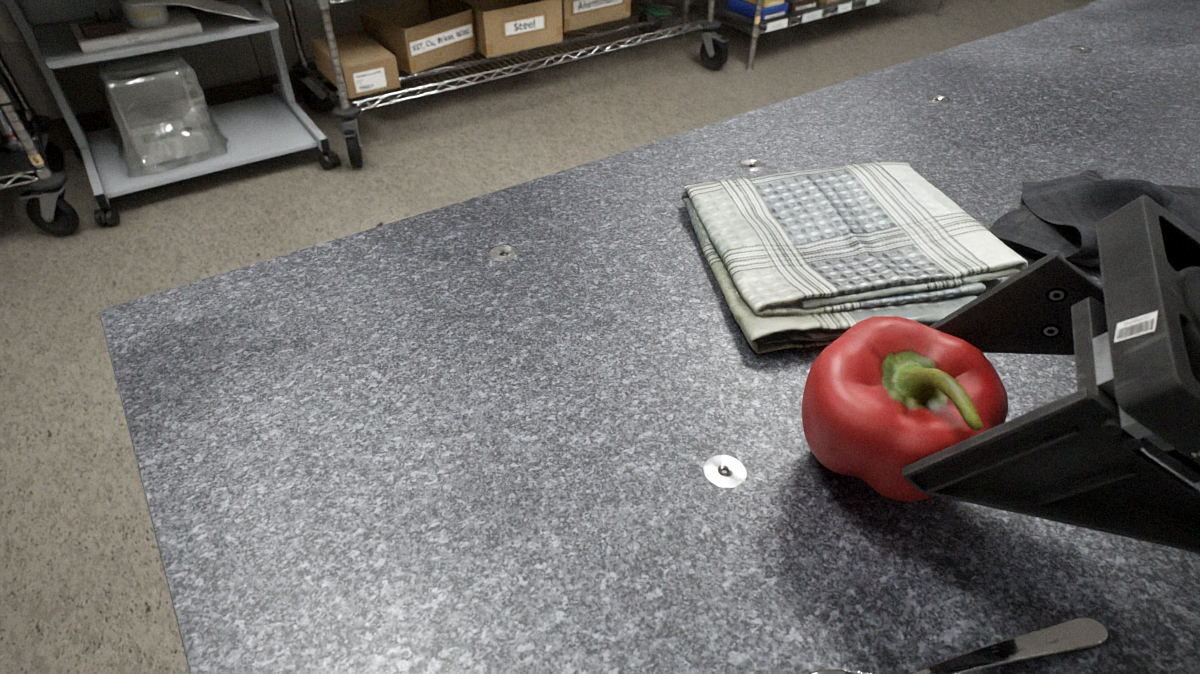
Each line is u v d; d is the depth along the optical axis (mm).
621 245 526
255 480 368
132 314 468
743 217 519
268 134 2458
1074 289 317
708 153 633
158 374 426
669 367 428
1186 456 262
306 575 328
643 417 398
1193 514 273
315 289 487
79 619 1258
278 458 378
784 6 3064
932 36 3389
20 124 1950
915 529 345
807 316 442
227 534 344
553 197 578
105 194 2179
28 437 1568
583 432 390
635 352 438
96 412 1622
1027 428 273
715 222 516
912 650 301
